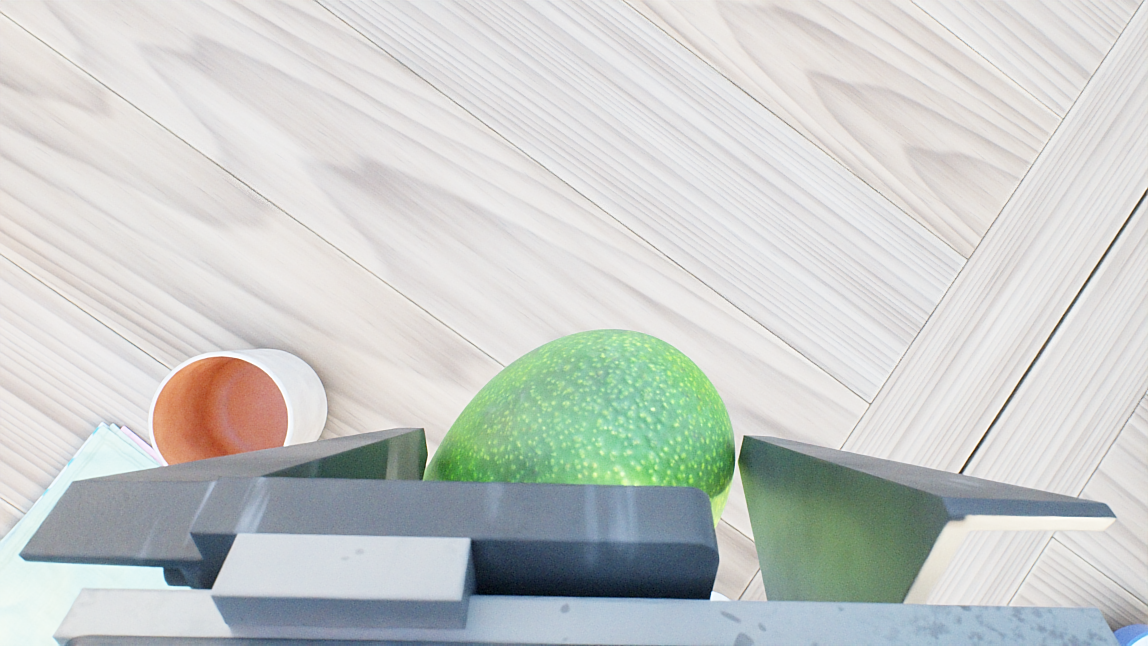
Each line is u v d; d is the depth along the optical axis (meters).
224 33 0.482
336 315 0.487
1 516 0.468
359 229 0.489
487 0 0.497
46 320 0.471
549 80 0.500
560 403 0.160
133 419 0.475
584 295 0.501
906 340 0.520
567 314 0.500
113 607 0.067
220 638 0.065
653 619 0.068
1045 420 0.529
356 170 0.489
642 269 0.505
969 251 0.525
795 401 0.513
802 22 0.516
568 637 0.066
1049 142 0.531
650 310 0.505
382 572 0.065
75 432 0.472
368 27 0.490
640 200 0.505
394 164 0.491
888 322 0.519
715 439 0.166
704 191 0.509
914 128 0.522
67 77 0.474
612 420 0.156
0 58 0.470
